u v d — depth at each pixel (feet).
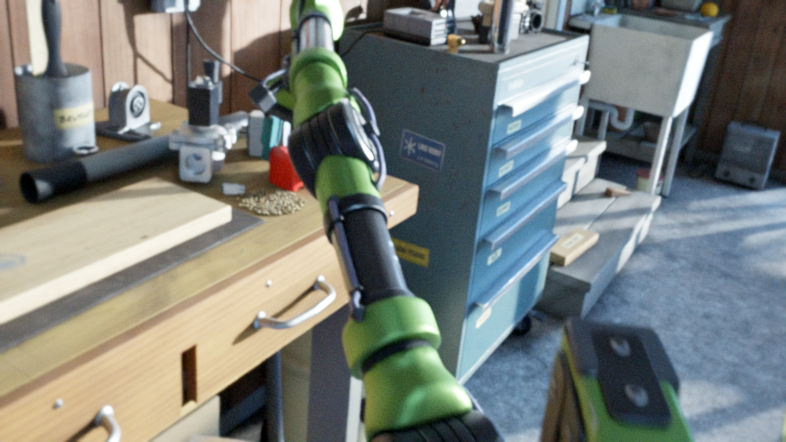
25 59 3.853
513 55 6.010
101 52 4.260
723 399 7.618
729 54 14.559
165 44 4.640
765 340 8.829
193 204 3.036
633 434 0.629
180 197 3.086
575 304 8.646
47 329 2.254
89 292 2.455
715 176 14.278
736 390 7.794
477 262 6.139
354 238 1.992
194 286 2.590
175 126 4.173
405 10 6.215
